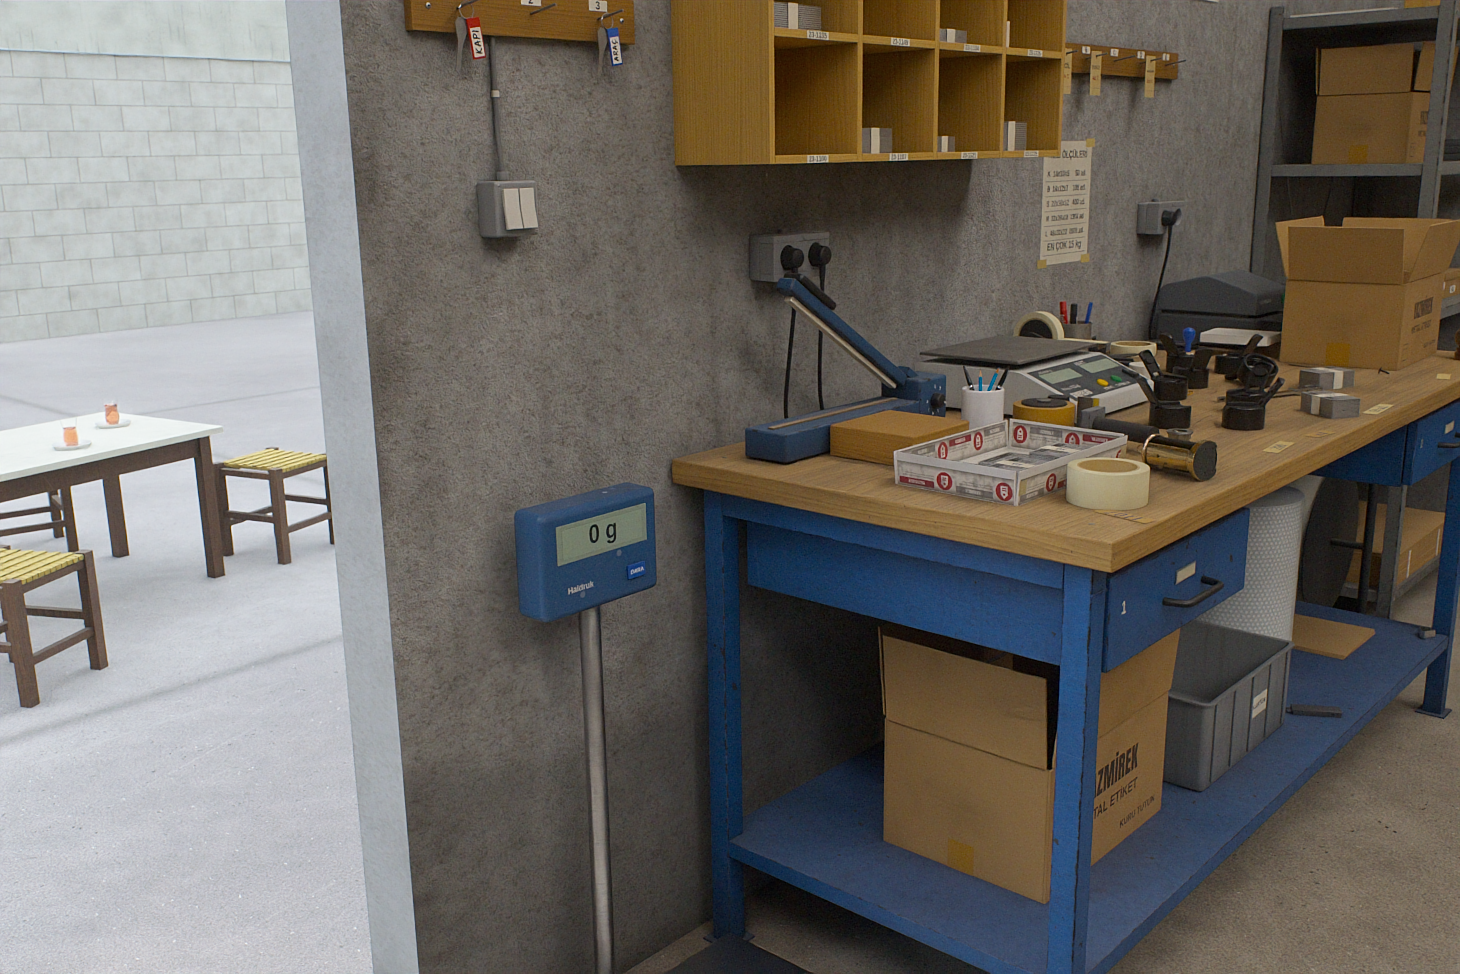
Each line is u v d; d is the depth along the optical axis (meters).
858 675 2.600
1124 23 2.994
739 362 2.205
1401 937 2.277
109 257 10.945
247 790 2.903
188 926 2.388
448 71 1.708
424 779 1.850
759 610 2.342
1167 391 2.508
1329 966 2.201
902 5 2.182
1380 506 4.163
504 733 1.946
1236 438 2.181
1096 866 2.137
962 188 2.614
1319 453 2.122
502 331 1.834
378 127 1.645
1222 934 2.296
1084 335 2.858
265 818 2.777
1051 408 2.174
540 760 2.007
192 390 8.096
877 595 1.974
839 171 2.324
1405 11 3.349
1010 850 2.056
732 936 2.177
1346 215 4.246
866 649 2.607
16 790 2.924
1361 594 3.477
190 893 2.496
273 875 2.554
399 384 1.724
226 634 3.871
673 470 2.114
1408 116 3.477
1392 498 3.587
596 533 1.863
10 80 10.202
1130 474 1.751
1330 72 3.575
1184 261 3.411
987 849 2.086
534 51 1.803
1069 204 2.932
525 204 1.774
